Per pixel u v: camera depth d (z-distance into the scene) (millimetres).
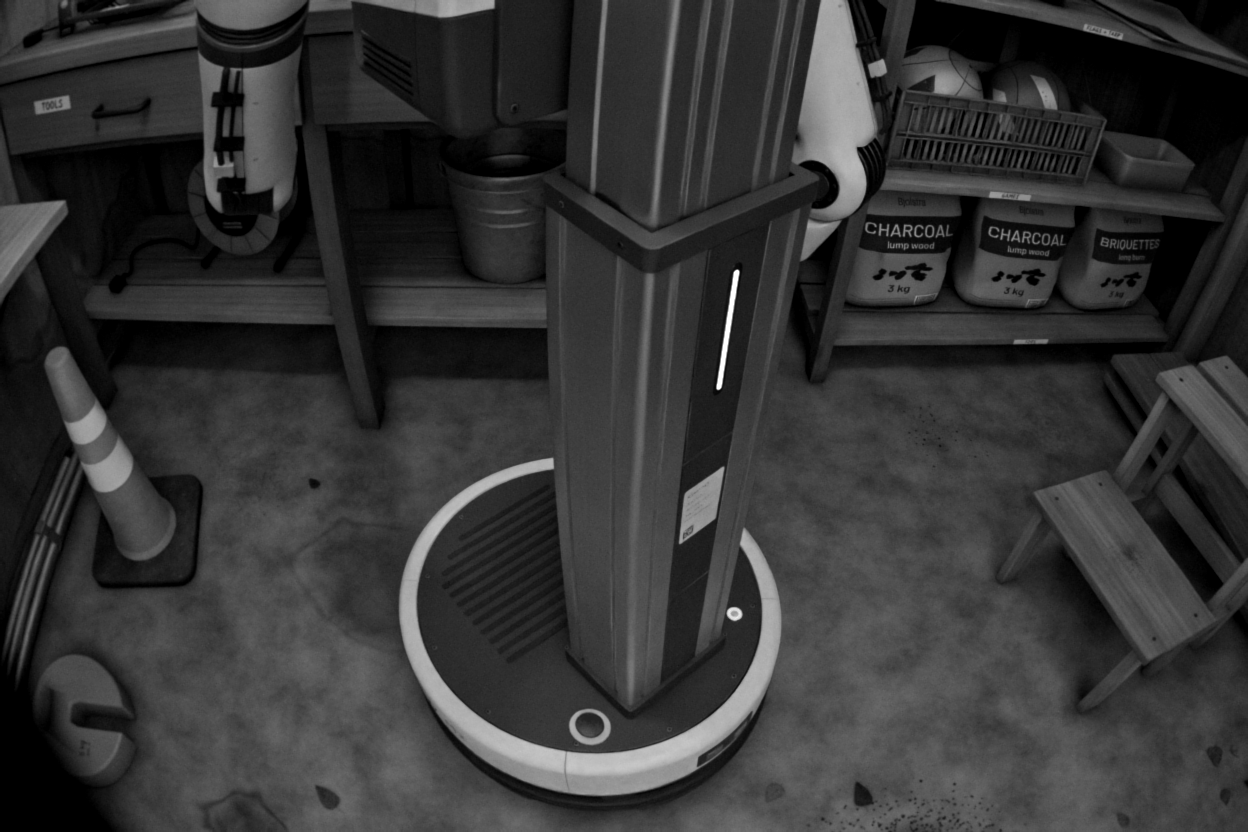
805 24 477
